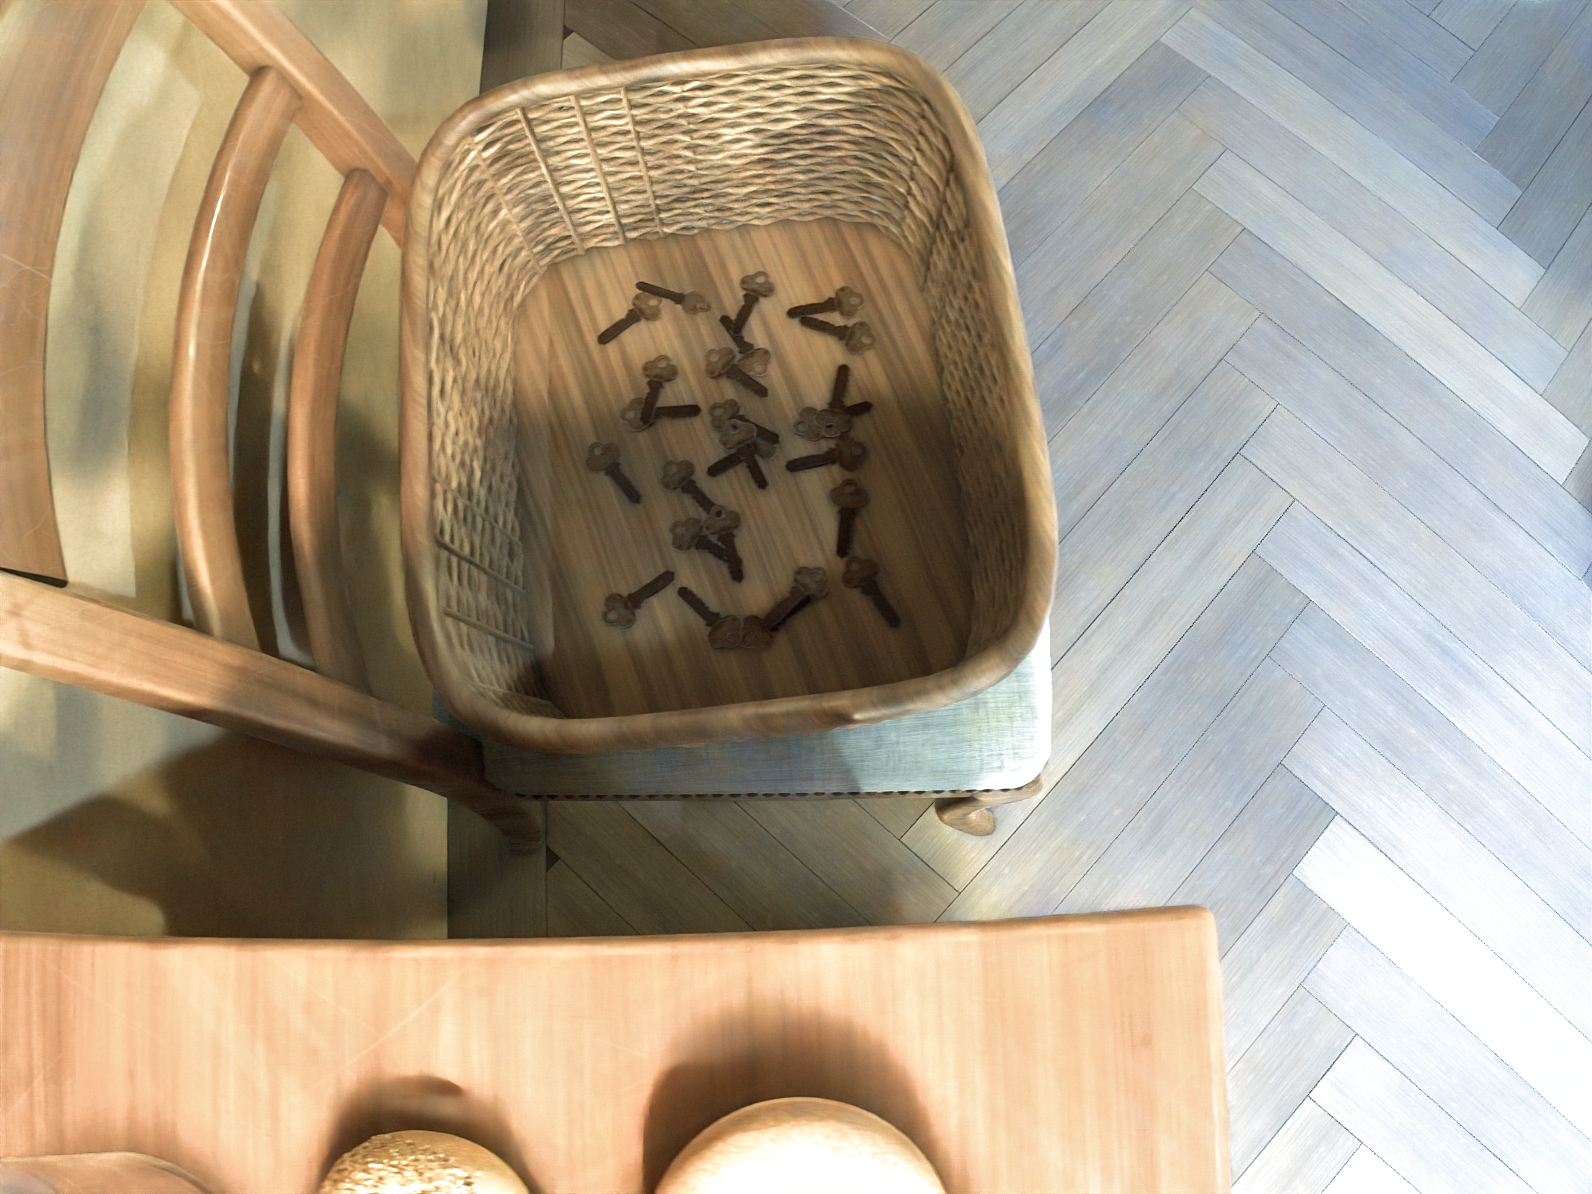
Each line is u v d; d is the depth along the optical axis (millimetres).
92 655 520
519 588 870
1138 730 1319
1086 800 1303
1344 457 1387
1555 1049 1206
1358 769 1297
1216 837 1287
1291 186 1480
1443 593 1342
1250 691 1324
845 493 886
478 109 794
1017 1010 425
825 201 930
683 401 912
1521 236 1455
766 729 685
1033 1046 421
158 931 720
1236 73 1527
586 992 432
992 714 860
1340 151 1492
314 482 761
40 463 528
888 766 864
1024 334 738
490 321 891
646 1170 416
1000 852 1294
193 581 620
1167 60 1534
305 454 758
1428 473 1378
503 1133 421
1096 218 1476
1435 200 1471
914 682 686
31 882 593
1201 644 1340
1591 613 1327
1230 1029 1236
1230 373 1419
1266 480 1384
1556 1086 1196
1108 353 1430
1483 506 1366
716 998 430
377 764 753
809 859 1301
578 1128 420
